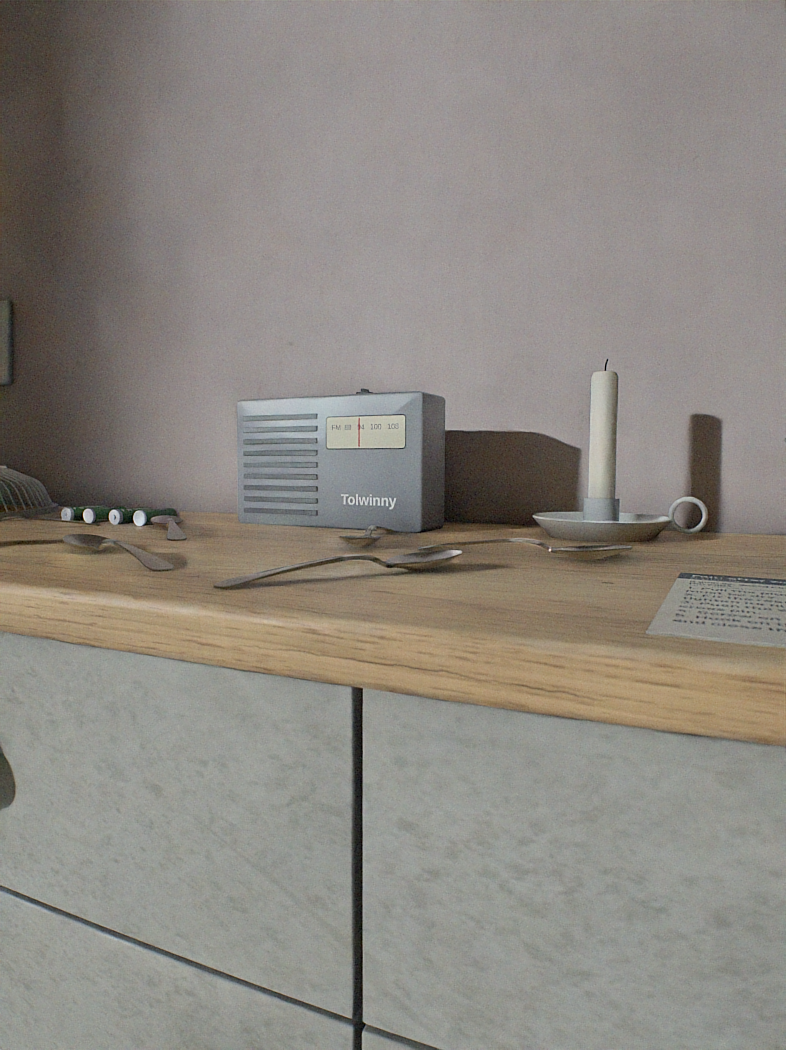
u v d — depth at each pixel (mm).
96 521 660
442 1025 267
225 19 772
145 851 324
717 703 203
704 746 222
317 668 257
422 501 577
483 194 670
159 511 649
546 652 223
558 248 645
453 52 670
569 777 240
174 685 309
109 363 876
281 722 287
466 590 314
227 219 789
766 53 563
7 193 931
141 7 819
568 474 657
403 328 713
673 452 619
